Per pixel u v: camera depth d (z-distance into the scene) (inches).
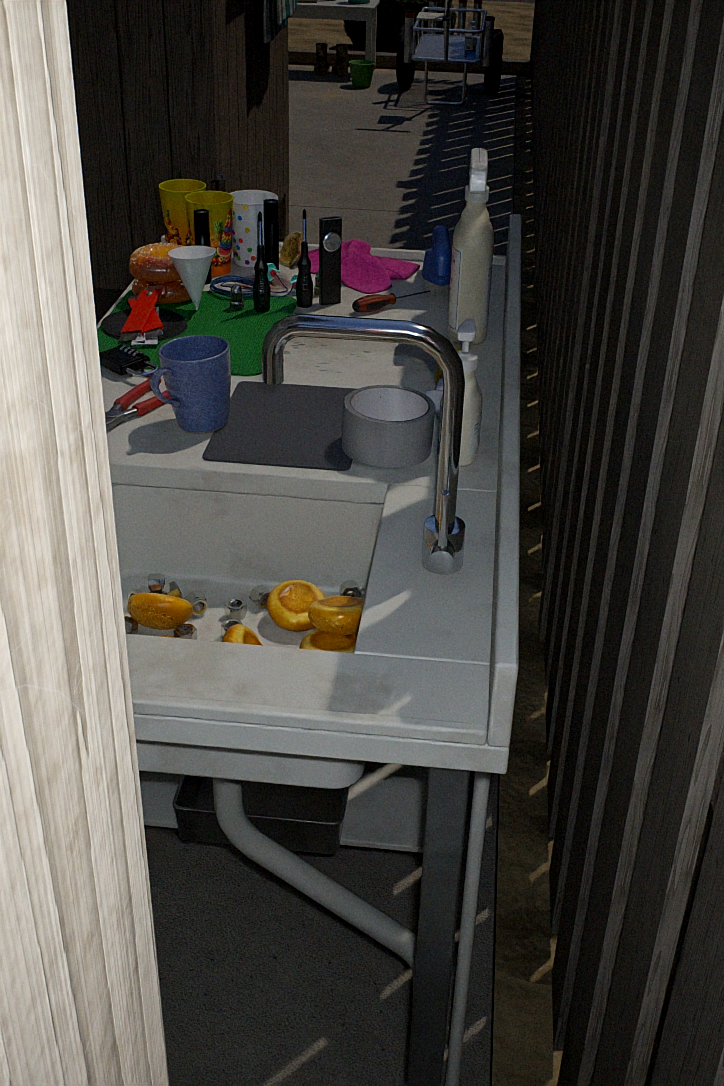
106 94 146.02
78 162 6.16
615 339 68.03
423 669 45.08
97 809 7.41
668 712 42.09
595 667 67.22
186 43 141.99
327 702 43.30
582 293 91.56
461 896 82.93
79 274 6.31
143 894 8.73
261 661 45.25
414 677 44.66
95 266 157.45
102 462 6.96
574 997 62.76
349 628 54.06
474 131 275.74
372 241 205.15
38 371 5.83
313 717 41.67
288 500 58.35
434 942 49.06
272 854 60.70
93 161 150.39
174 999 75.23
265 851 60.57
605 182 81.59
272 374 47.25
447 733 41.33
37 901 6.43
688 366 43.56
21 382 5.63
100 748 7.37
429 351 46.11
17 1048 6.29
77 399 6.44
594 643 66.58
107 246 155.87
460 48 304.56
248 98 164.18
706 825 45.18
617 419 64.07
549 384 127.61
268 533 59.44
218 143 148.87
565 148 132.14
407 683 44.34
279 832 69.47
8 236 5.34
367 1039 73.15
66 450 6.33
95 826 7.39
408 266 82.70
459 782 44.53
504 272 83.40
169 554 60.71
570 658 79.91
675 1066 36.13
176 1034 73.11
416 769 76.50
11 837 5.96
